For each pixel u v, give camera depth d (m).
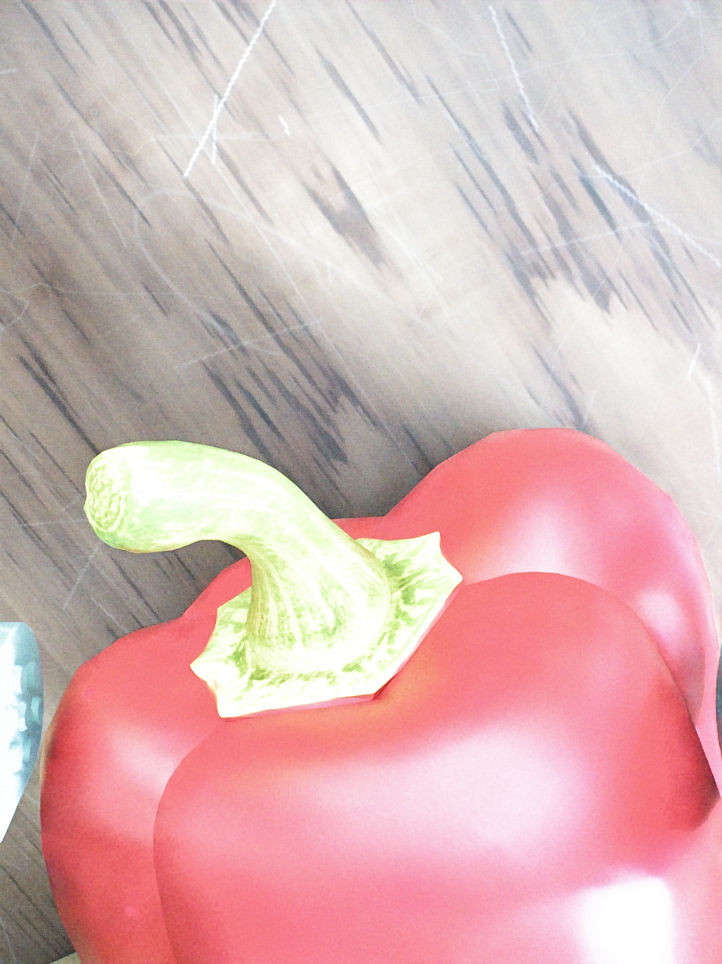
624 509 0.128
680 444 0.151
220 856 0.111
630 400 0.150
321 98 0.142
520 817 0.104
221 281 0.157
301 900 0.107
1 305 0.167
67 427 0.174
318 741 0.112
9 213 0.160
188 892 0.115
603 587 0.124
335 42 0.139
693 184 0.136
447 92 0.138
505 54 0.135
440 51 0.136
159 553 0.181
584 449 0.133
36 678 0.127
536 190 0.141
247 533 0.109
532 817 0.105
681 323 0.144
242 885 0.110
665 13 0.129
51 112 0.152
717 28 0.128
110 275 0.161
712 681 0.135
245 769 0.114
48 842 0.128
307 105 0.143
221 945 0.112
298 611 0.121
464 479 0.136
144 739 0.123
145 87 0.147
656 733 0.112
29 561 0.188
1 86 0.152
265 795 0.110
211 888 0.112
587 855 0.105
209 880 0.112
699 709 0.131
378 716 0.113
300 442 0.165
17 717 0.121
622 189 0.138
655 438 0.152
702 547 0.157
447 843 0.104
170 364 0.165
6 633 0.122
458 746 0.107
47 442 0.176
